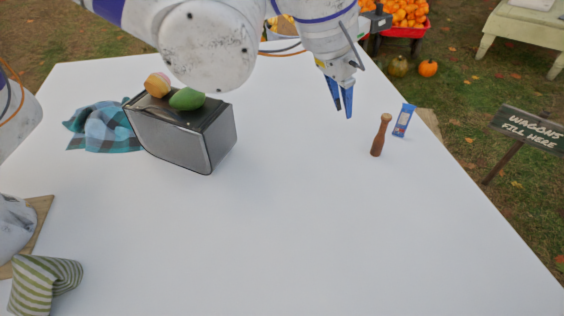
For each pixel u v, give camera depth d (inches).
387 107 39.33
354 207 28.53
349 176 31.22
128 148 34.46
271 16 16.94
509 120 56.56
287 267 24.56
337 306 22.41
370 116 38.08
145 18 10.92
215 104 29.21
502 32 98.40
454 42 118.23
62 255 25.65
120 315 22.24
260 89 42.79
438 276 23.83
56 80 45.47
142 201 29.46
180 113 28.31
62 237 26.85
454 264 24.49
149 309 22.50
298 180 30.96
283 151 33.96
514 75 101.23
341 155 33.36
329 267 24.50
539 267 24.19
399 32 100.15
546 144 54.65
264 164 32.62
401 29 99.15
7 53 119.28
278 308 22.39
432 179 30.74
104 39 125.50
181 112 28.42
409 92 94.30
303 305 22.50
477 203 28.60
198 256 25.36
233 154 33.77
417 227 26.92
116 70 47.24
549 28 90.49
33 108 27.26
